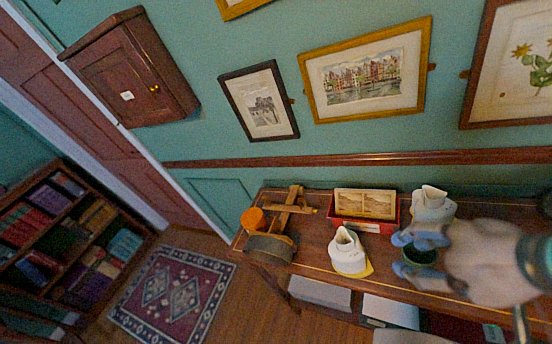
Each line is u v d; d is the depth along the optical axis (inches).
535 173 21.64
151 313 66.01
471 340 31.91
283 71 23.44
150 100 28.79
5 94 54.56
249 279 62.24
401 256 21.54
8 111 60.00
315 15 18.79
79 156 67.38
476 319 18.04
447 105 20.12
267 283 38.91
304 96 24.66
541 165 20.91
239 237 33.18
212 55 25.12
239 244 32.25
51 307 70.43
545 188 22.08
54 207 63.17
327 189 34.94
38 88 52.20
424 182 27.21
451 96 19.49
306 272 25.73
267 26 20.80
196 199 56.94
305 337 47.81
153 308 66.98
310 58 20.70
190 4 21.90
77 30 29.78
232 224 60.46
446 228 11.61
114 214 76.65
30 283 65.51
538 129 18.92
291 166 33.53
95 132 56.94
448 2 15.42
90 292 71.21
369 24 17.91
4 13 37.78
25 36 40.17
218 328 55.92
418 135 23.15
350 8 17.61
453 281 10.78
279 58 22.58
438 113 20.89
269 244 25.80
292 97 25.30
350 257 21.61
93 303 72.03
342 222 26.73
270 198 36.61
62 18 29.21
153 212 87.55
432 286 11.81
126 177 74.13
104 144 61.49
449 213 21.27
